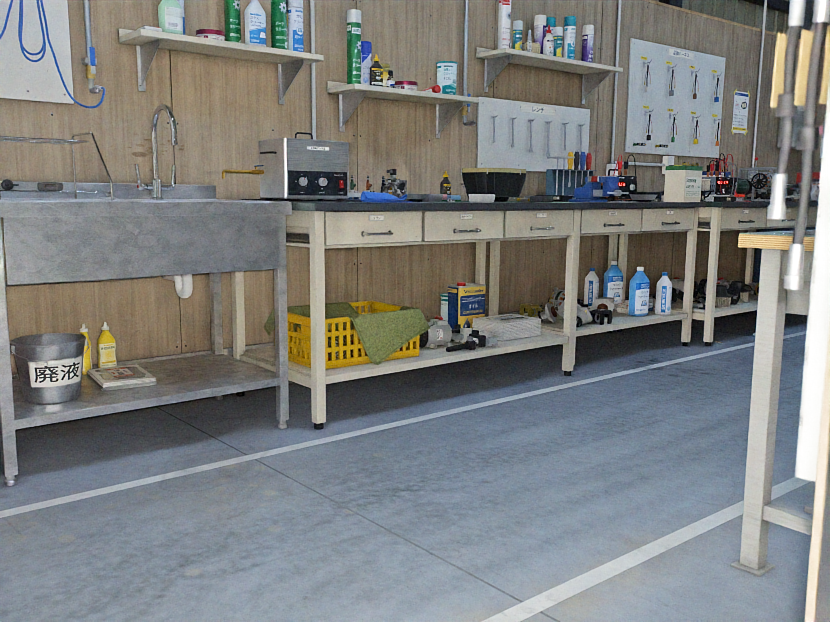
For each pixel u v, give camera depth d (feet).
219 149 10.985
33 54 9.191
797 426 10.185
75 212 7.924
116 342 10.395
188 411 10.617
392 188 10.912
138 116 10.230
